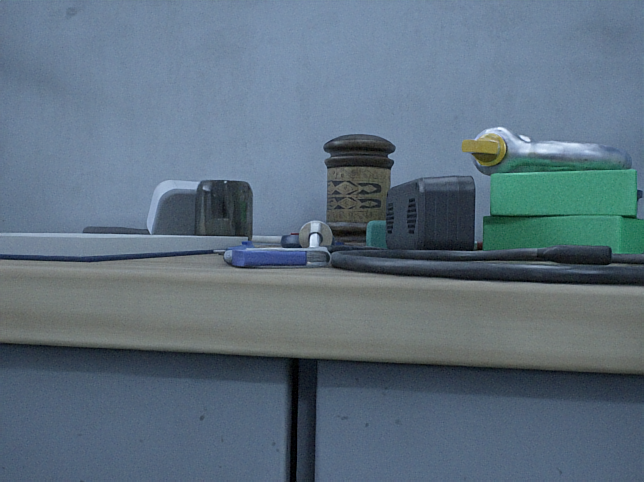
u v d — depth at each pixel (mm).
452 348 259
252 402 298
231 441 300
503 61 915
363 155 775
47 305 286
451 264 273
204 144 982
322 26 955
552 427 278
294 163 961
